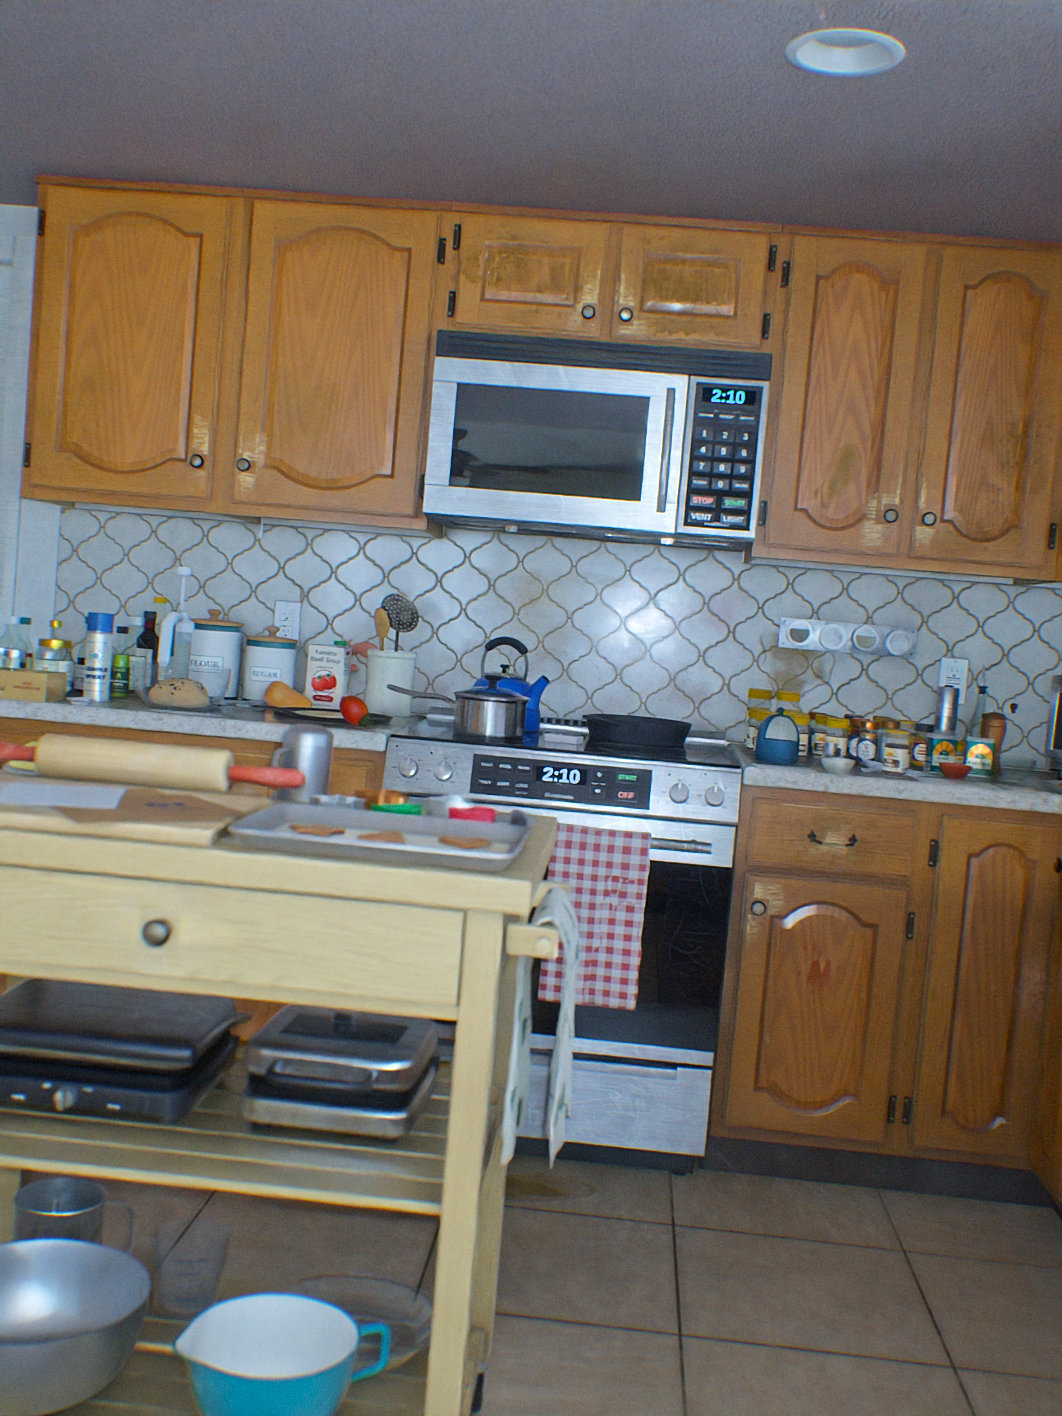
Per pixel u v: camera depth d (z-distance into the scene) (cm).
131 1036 180.9
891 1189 322.3
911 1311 264.1
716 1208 303.6
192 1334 181.7
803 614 368.7
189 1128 181.8
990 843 307.1
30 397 349.5
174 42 255.7
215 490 347.5
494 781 310.1
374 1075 178.5
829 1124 312.9
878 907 309.6
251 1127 183.9
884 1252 288.8
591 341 329.4
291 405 343.3
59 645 336.6
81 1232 206.2
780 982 312.2
